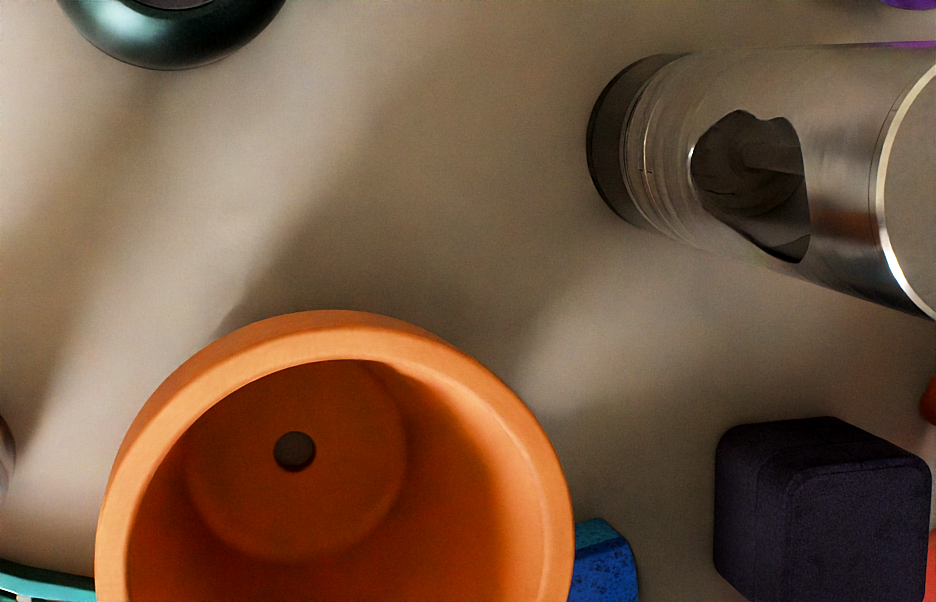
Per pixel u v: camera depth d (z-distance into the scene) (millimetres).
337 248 378
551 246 393
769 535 378
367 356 283
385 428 383
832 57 271
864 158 235
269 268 375
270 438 376
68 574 375
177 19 295
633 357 405
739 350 413
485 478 330
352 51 369
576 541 394
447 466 355
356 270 381
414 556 361
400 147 377
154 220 365
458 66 377
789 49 300
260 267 374
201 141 364
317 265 378
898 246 232
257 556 378
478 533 336
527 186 388
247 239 372
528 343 396
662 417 411
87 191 360
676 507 418
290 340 279
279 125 368
